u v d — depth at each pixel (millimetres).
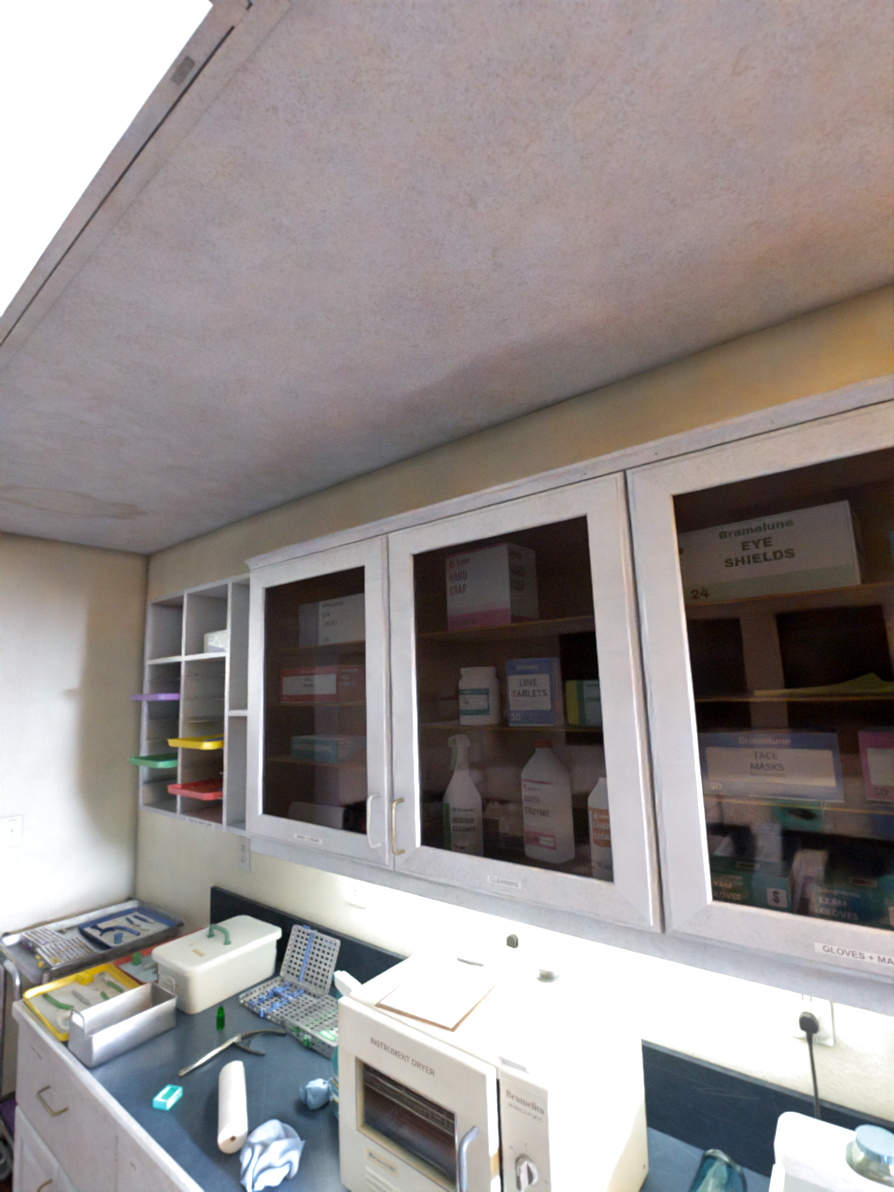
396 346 1137
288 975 1684
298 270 917
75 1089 1306
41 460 1610
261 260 892
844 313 1028
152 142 681
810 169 753
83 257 862
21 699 2270
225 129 675
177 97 630
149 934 2103
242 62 598
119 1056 1336
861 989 683
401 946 1524
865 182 773
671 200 802
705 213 826
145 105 637
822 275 961
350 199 785
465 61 609
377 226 834
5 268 881
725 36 588
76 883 2337
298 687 1518
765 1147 949
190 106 641
